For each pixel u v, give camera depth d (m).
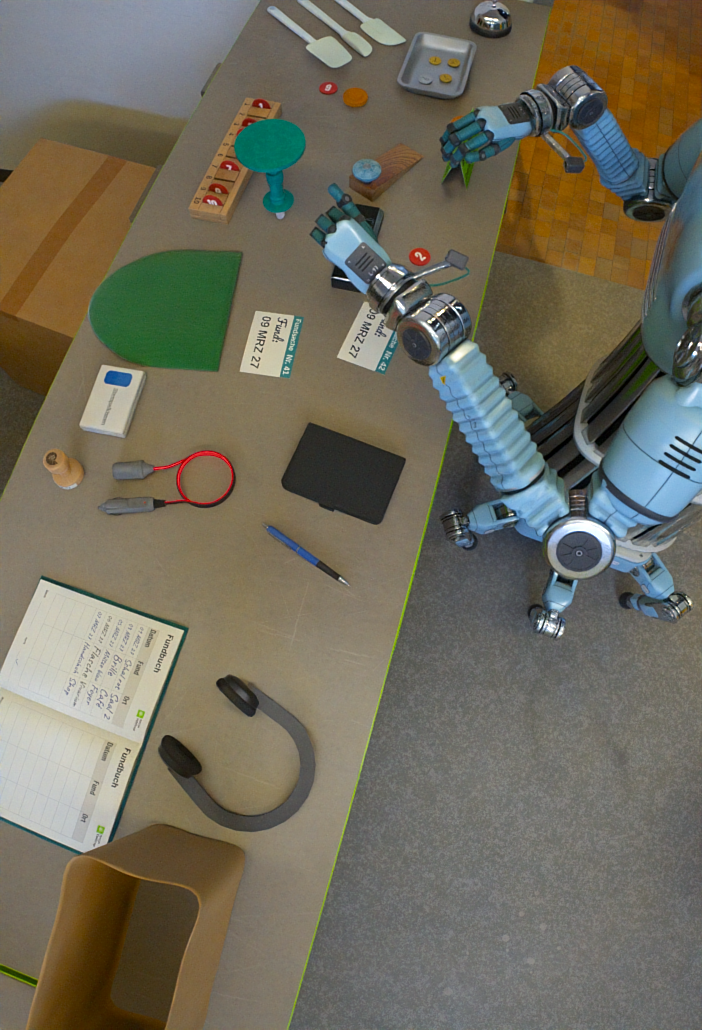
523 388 2.009
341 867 1.607
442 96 1.152
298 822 0.799
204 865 0.640
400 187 1.096
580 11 2.588
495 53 1.210
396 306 0.789
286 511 0.921
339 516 0.918
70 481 0.915
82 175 1.622
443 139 0.889
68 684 0.835
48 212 1.585
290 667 0.857
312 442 0.937
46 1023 0.546
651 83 2.448
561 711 1.723
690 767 1.674
